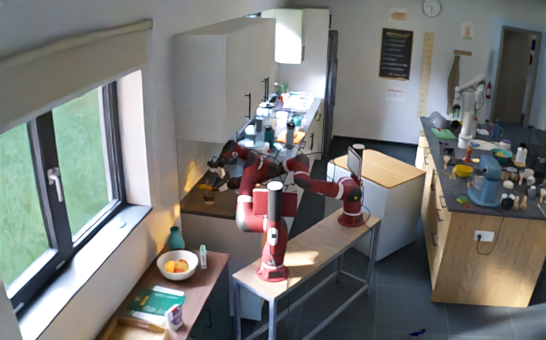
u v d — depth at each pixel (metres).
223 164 3.313
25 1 1.412
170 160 3.008
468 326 3.444
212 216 3.238
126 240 2.478
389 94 7.146
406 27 6.691
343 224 3.449
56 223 2.027
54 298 1.877
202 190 3.564
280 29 5.755
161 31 2.614
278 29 5.760
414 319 3.558
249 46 3.312
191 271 2.641
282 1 6.081
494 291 3.620
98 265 2.152
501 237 3.421
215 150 3.939
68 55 1.725
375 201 4.196
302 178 3.054
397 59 6.901
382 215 4.164
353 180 3.298
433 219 4.208
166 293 2.557
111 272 2.323
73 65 1.773
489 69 8.648
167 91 2.828
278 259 2.763
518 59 8.634
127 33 2.188
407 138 7.366
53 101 1.673
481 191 3.568
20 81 1.452
